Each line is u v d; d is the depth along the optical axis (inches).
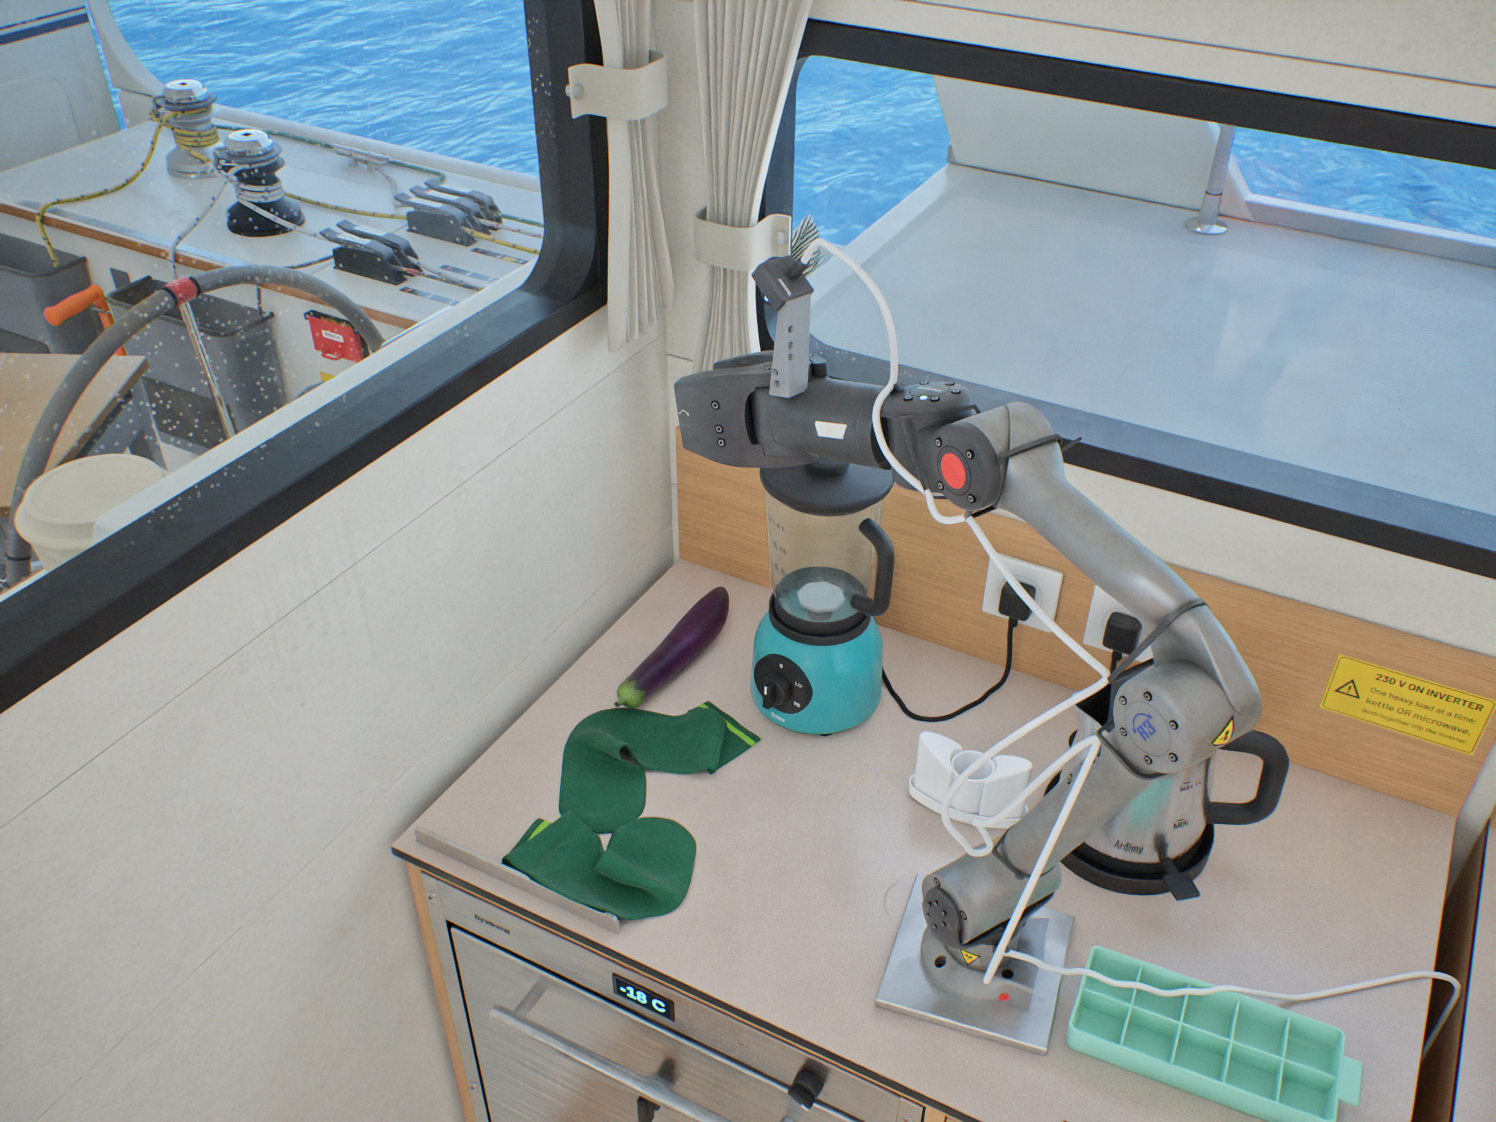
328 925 51.12
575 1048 51.84
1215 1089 43.27
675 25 52.19
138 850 40.91
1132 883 50.27
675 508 66.80
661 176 56.34
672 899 49.52
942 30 47.37
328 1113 55.17
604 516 60.88
